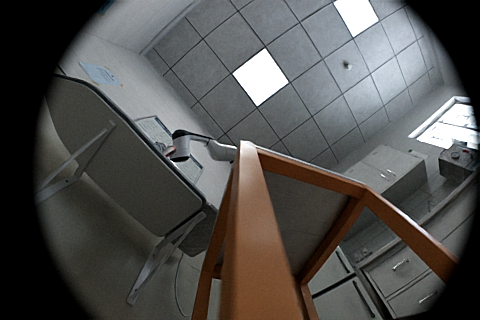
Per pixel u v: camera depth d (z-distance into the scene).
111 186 0.548
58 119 0.435
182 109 2.057
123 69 1.284
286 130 2.519
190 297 0.633
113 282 0.430
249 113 2.382
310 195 0.446
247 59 2.100
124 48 1.540
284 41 2.037
